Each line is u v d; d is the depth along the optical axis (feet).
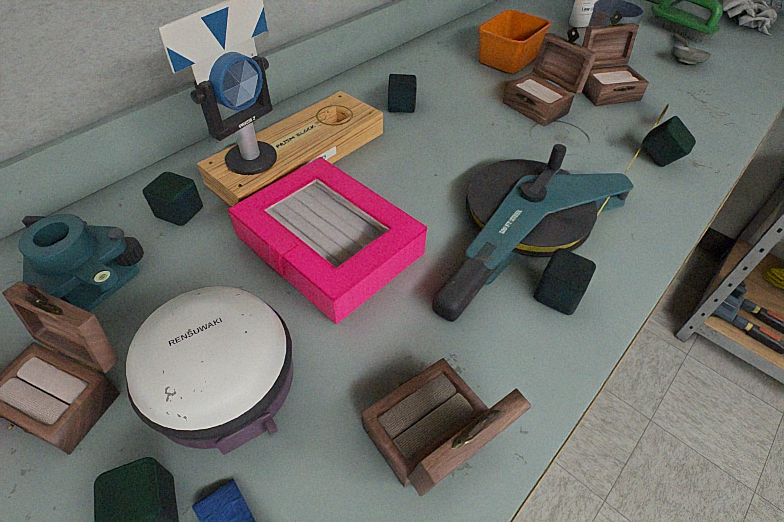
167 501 1.238
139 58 2.081
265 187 2.094
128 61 2.053
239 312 1.335
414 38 3.335
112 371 1.586
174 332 1.275
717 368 4.883
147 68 2.131
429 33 3.395
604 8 3.044
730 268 5.301
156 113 2.212
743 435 4.407
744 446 4.337
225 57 1.761
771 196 5.052
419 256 1.938
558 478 4.144
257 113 2.009
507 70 2.985
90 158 2.090
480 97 2.806
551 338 1.698
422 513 1.311
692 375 4.827
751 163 5.099
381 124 2.485
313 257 1.725
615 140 2.532
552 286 1.701
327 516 1.303
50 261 1.595
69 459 1.390
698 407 4.594
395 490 1.351
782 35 3.527
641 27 3.546
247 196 2.041
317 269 1.686
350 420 1.488
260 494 1.338
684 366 4.897
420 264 1.925
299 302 1.790
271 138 2.275
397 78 2.613
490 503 1.330
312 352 1.648
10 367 1.455
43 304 1.340
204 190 2.213
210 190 2.213
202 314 1.316
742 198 5.367
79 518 1.284
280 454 1.414
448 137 2.524
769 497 4.035
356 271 1.683
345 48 2.890
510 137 2.533
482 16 3.619
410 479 1.231
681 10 3.494
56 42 1.811
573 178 2.128
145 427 1.460
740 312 4.893
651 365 4.902
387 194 2.209
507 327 1.727
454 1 3.438
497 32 3.151
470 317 1.755
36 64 1.800
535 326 1.732
